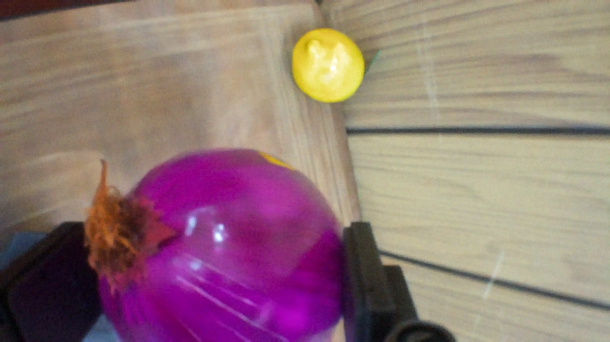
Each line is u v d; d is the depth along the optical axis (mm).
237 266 83
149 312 82
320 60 292
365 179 407
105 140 245
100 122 242
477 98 286
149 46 259
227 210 88
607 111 217
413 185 362
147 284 83
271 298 85
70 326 94
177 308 81
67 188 231
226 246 84
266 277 85
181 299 81
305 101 357
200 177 95
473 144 301
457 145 313
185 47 277
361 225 99
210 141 297
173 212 88
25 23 204
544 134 255
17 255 197
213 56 293
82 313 100
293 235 92
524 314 311
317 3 373
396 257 410
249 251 86
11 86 203
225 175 96
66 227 101
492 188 301
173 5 267
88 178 239
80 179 236
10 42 200
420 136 338
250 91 317
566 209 258
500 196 297
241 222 88
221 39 296
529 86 252
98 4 234
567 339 284
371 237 93
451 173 326
